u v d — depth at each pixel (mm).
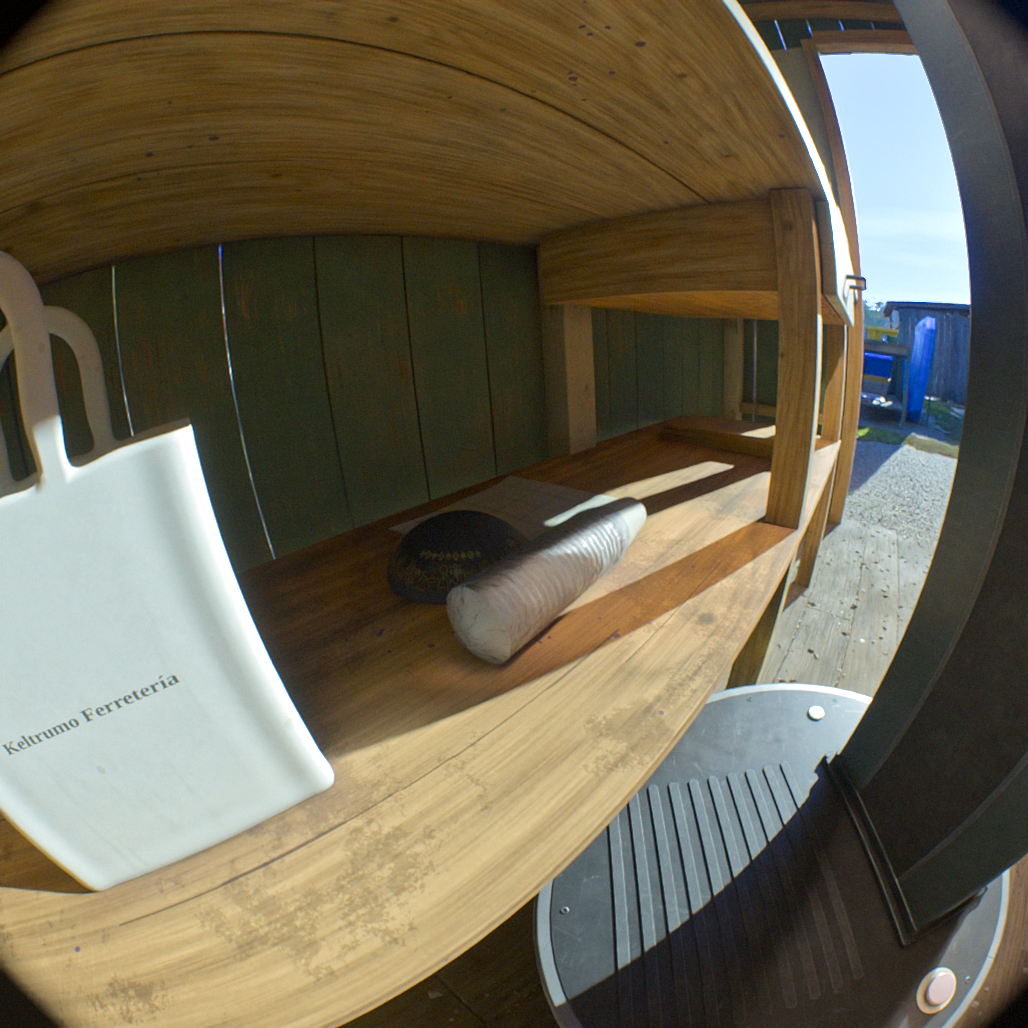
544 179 381
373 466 616
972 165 96
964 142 91
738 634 309
